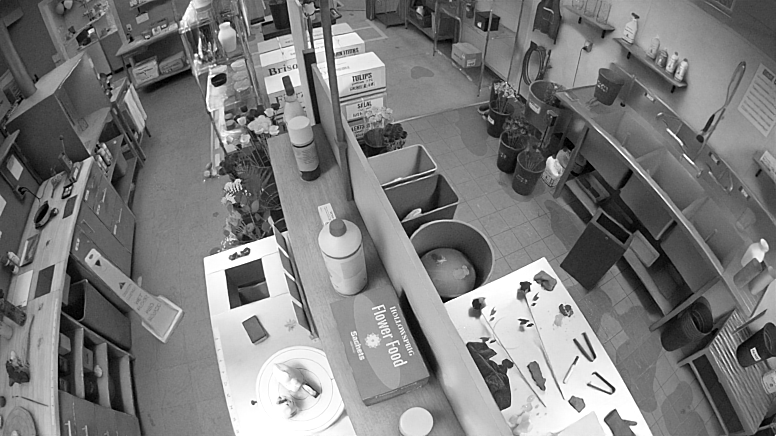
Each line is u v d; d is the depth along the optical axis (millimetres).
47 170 1931
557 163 2847
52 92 1599
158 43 4291
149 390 1822
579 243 2216
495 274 2476
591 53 2610
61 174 1915
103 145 2484
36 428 791
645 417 1653
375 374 573
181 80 4543
